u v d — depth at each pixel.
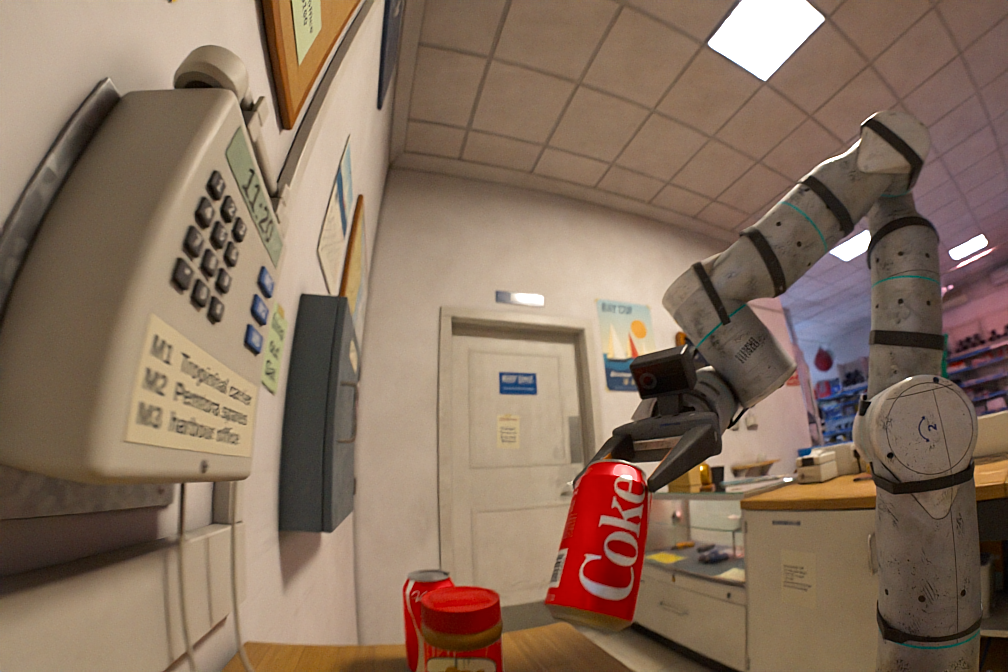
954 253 3.464
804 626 0.894
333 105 0.703
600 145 2.509
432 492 1.921
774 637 0.989
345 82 0.756
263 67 0.336
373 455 1.885
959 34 1.048
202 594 0.237
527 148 2.540
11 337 0.088
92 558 0.135
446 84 1.976
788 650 0.918
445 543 1.835
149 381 0.131
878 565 0.288
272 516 0.536
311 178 0.662
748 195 2.949
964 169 2.064
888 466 0.283
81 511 0.136
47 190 0.105
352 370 0.907
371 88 1.138
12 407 0.081
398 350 2.118
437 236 2.449
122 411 0.111
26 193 0.093
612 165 2.712
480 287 2.425
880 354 0.371
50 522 0.113
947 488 0.225
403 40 1.609
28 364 0.089
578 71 1.916
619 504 0.238
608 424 2.399
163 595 0.181
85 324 0.106
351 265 1.266
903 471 0.262
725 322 0.454
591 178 2.857
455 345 2.356
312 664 0.311
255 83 0.330
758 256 0.433
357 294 1.535
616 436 0.389
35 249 0.101
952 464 0.226
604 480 0.254
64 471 0.088
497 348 2.442
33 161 0.094
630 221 3.126
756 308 3.384
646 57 1.793
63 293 0.104
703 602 1.401
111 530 0.165
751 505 1.240
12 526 0.086
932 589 0.210
